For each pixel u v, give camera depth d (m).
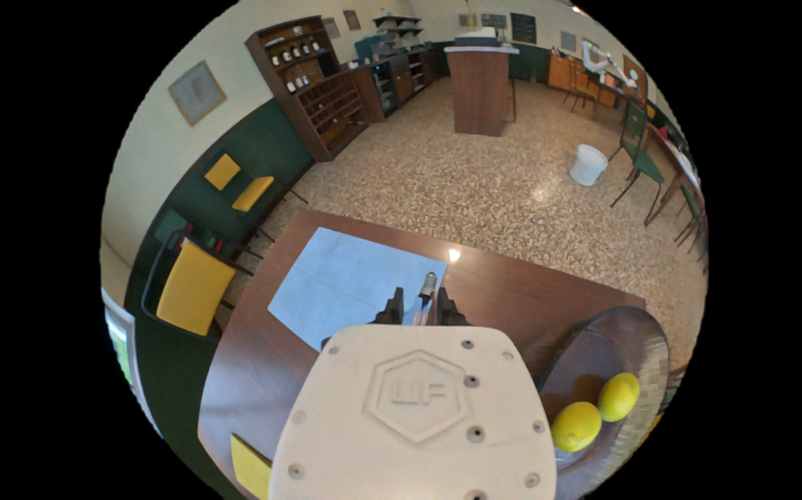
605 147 1.320
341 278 0.303
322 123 1.759
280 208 1.858
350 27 1.537
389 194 1.511
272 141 1.598
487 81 1.212
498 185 1.308
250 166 1.485
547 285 0.222
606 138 1.406
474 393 0.053
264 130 1.460
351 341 0.083
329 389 0.057
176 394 0.295
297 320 0.280
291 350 0.255
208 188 1.157
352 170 1.864
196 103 0.673
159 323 0.542
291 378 0.231
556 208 1.092
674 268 0.520
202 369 0.619
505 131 1.709
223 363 0.261
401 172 1.639
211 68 0.569
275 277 0.342
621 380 0.092
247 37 0.627
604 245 0.866
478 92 1.346
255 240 1.686
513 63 2.710
